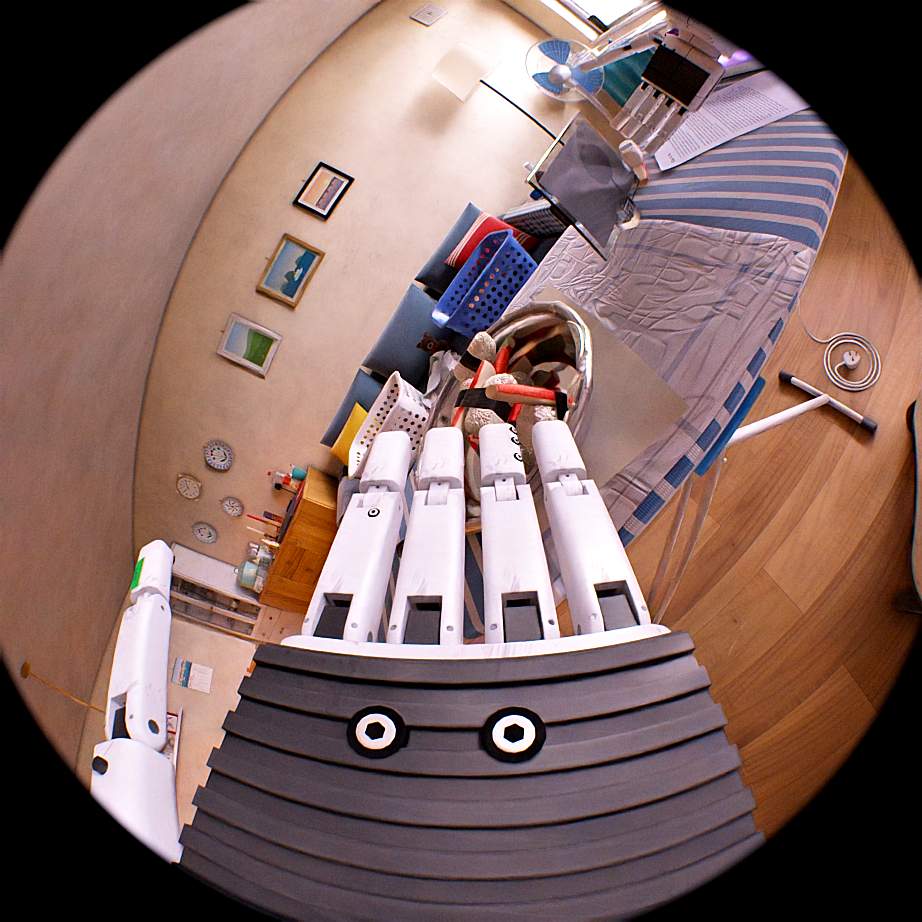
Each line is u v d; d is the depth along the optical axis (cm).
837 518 50.1
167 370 184.3
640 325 25.7
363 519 9.1
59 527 102.7
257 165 136.2
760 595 62.8
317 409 233.6
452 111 145.4
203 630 278.9
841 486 51.2
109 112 28.5
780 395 74.7
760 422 51.3
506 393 19.8
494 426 12.4
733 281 18.3
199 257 155.3
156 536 246.0
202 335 182.1
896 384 37.7
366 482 10.8
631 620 5.8
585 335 22.2
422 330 193.8
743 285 17.4
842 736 23.1
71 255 56.2
